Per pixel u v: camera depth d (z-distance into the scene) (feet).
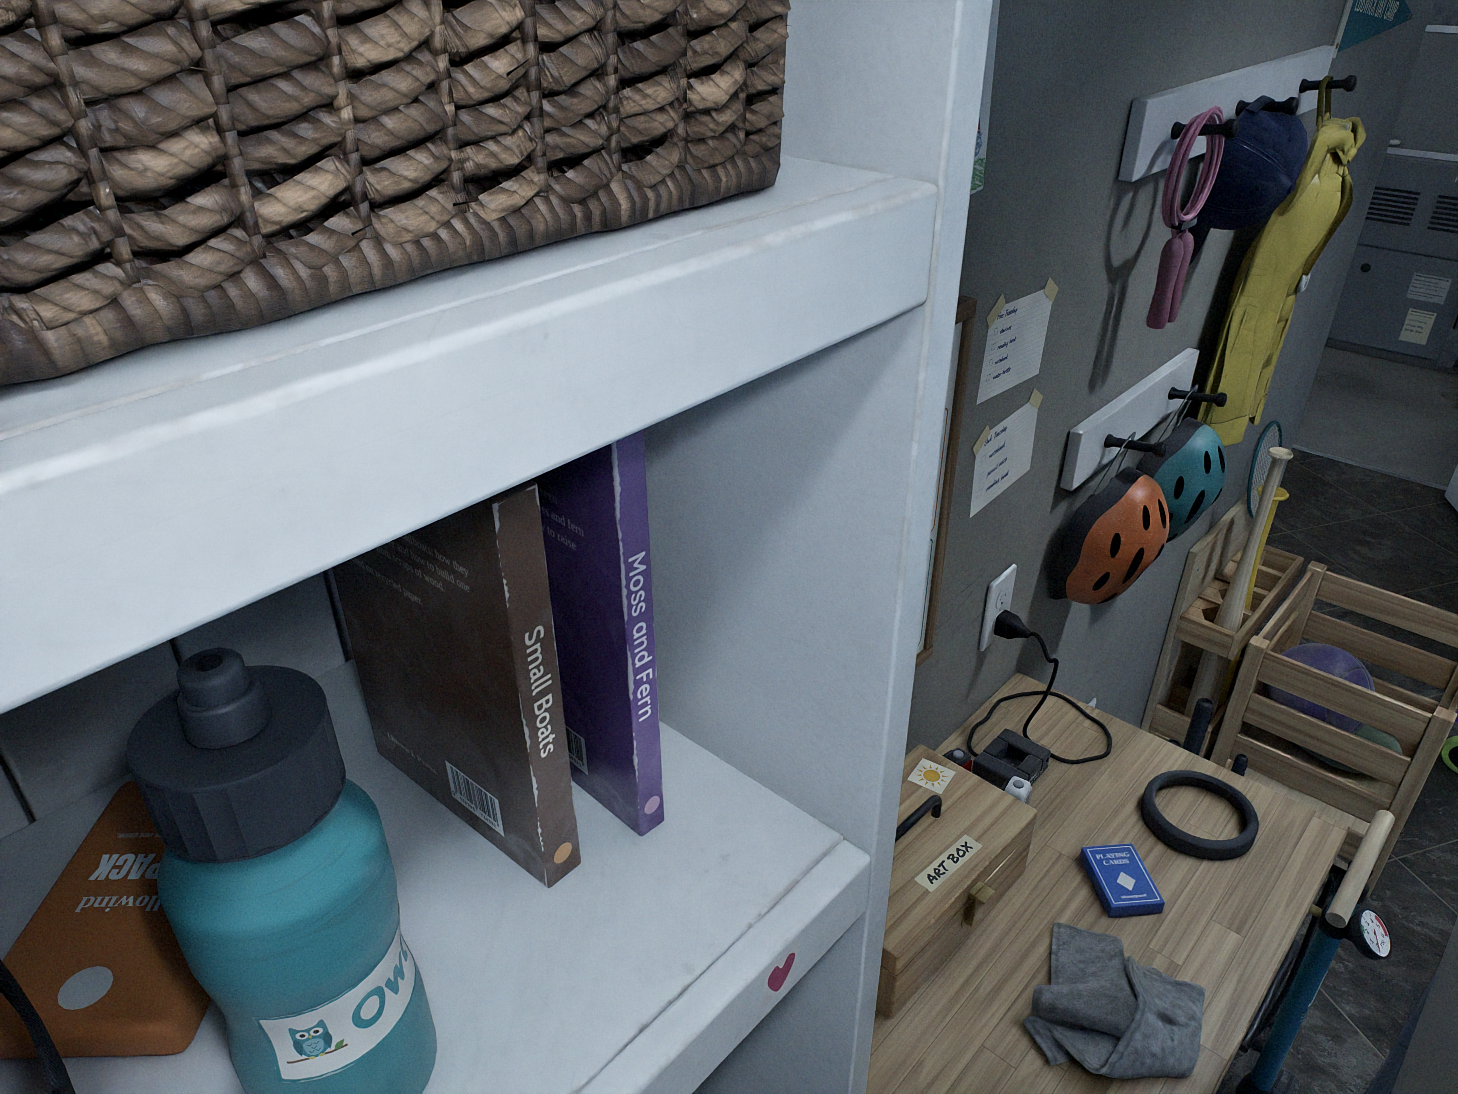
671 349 0.857
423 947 1.476
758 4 0.926
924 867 3.774
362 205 0.724
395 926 1.174
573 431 0.807
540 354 0.754
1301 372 7.861
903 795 4.079
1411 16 6.523
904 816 3.985
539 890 1.561
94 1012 1.317
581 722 1.640
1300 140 4.477
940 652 4.454
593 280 0.797
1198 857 4.253
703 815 1.690
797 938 1.507
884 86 1.079
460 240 0.779
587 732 1.639
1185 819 4.437
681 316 0.852
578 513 1.399
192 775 0.945
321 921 1.041
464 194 0.779
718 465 1.496
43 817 1.690
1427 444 13.453
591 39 0.813
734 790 1.737
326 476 0.658
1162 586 6.983
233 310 0.672
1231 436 5.861
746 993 1.439
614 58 0.837
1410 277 15.265
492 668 1.379
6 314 0.587
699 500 1.558
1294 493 12.335
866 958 1.766
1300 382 7.961
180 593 0.613
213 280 0.657
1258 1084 5.906
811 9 1.100
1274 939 3.922
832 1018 1.903
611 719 1.563
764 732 1.685
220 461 0.602
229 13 0.619
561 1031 1.366
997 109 3.228
